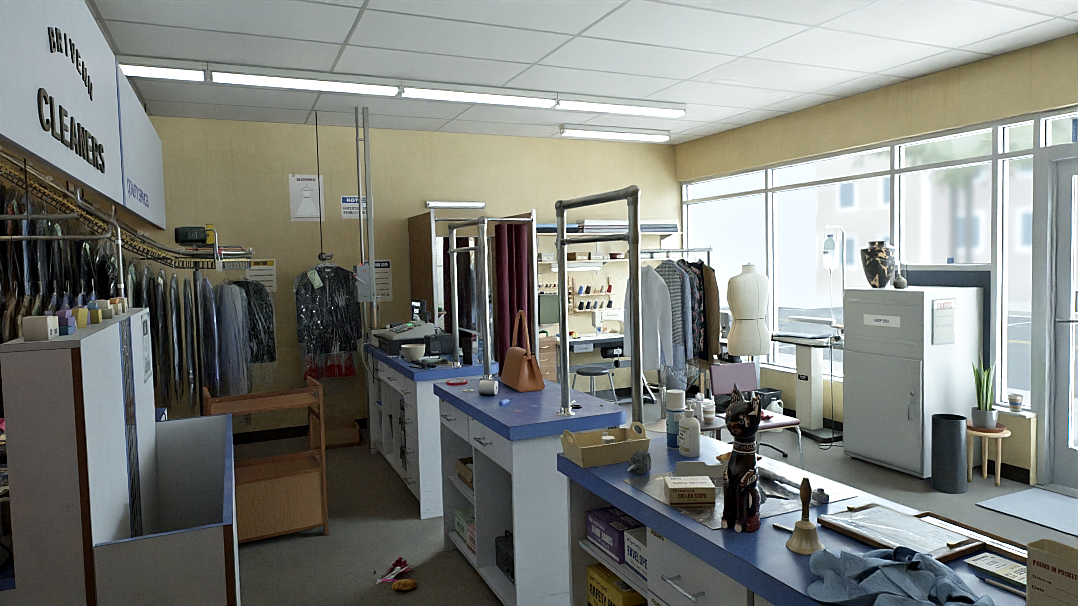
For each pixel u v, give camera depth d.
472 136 6.876
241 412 3.731
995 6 3.650
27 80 1.875
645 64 4.569
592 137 7.267
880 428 4.880
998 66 4.575
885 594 1.199
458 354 4.260
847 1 3.521
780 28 3.916
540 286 7.184
